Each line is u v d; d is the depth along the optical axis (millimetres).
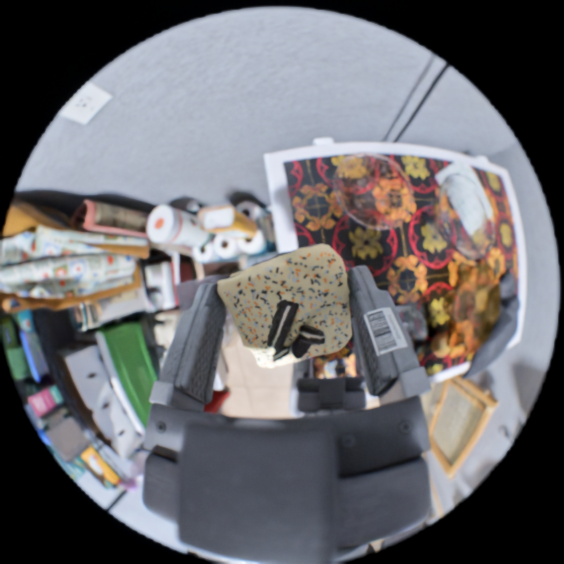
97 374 435
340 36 79
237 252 816
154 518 359
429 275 308
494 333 231
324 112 284
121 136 205
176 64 104
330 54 122
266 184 654
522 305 237
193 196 623
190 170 444
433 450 602
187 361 77
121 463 487
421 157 274
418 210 296
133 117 175
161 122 224
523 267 226
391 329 71
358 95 218
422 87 138
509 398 228
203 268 1128
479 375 464
